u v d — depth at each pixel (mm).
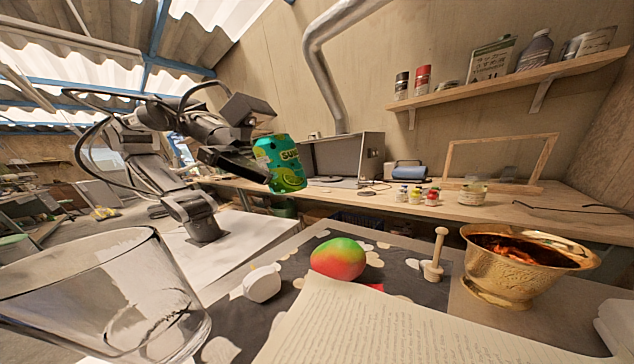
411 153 1020
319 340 169
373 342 163
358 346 161
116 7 1084
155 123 285
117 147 385
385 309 192
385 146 1097
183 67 1684
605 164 510
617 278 400
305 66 1202
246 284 204
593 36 489
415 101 777
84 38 890
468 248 198
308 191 957
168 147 4749
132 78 1951
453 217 504
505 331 162
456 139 864
